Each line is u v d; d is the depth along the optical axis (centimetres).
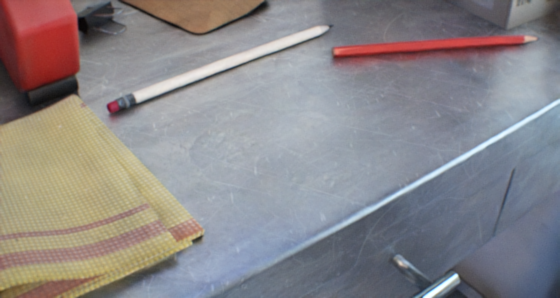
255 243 28.2
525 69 43.2
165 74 40.5
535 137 39.6
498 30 48.5
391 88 39.9
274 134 35.3
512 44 46.2
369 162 33.4
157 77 40.2
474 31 48.0
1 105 37.1
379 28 47.4
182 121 36.1
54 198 28.7
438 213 35.5
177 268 26.8
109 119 36.0
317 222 29.5
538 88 41.0
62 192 29.3
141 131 35.1
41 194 28.8
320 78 40.6
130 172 31.2
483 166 36.3
